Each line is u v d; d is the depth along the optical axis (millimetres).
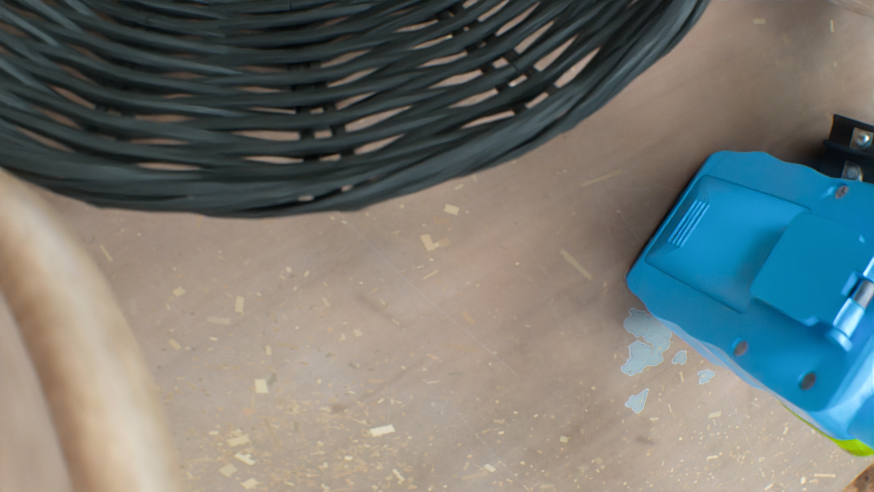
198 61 156
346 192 140
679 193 244
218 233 201
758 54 242
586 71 153
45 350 75
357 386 225
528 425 248
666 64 231
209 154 141
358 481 233
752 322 184
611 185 235
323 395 222
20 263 78
